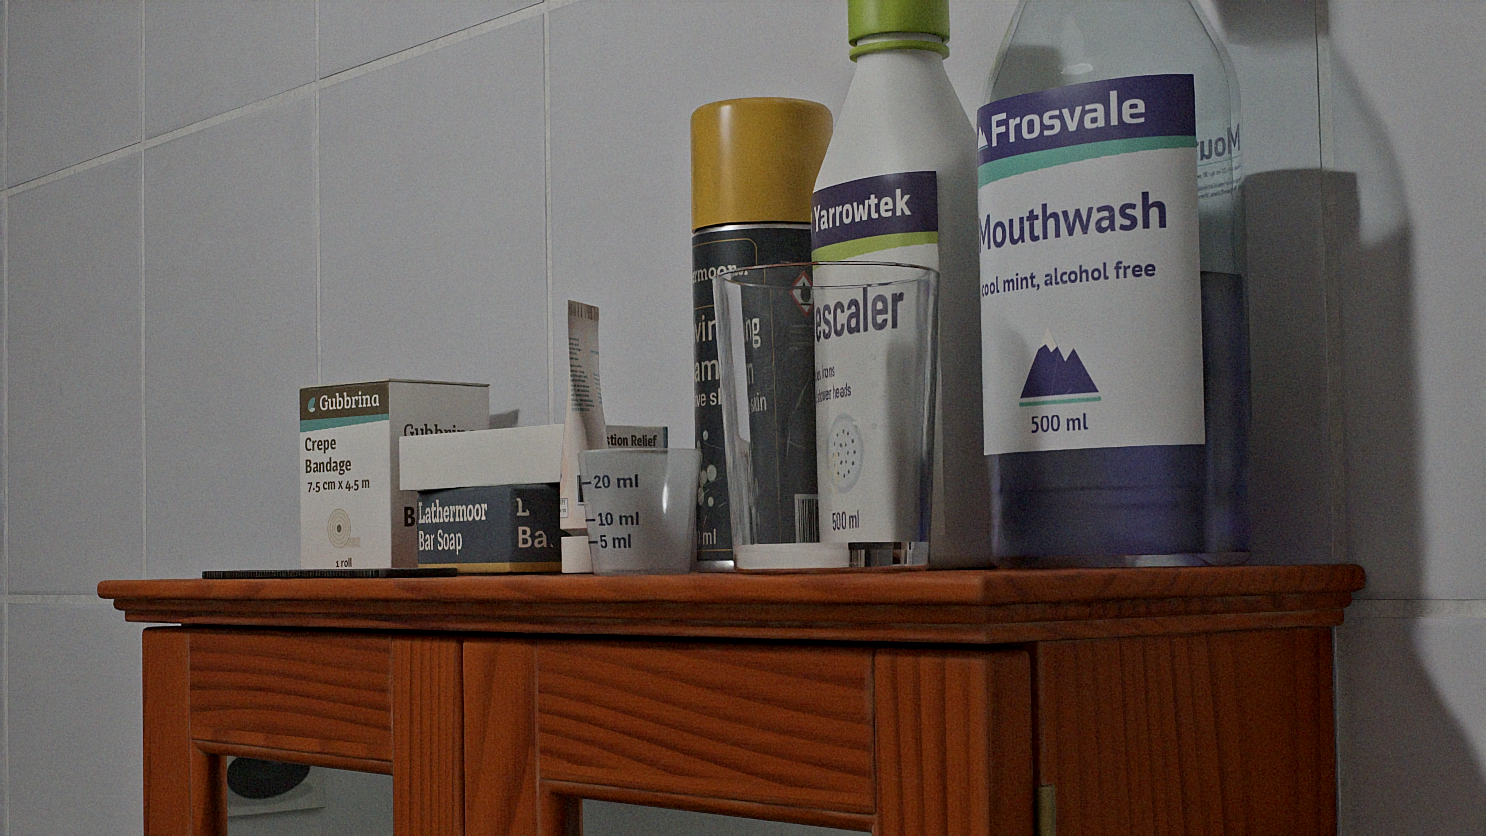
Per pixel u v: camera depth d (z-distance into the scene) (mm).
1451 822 683
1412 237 697
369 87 1178
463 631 870
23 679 1510
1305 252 728
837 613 663
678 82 979
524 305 1066
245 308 1279
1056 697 644
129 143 1400
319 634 915
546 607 776
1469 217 682
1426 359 693
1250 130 746
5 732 1533
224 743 977
